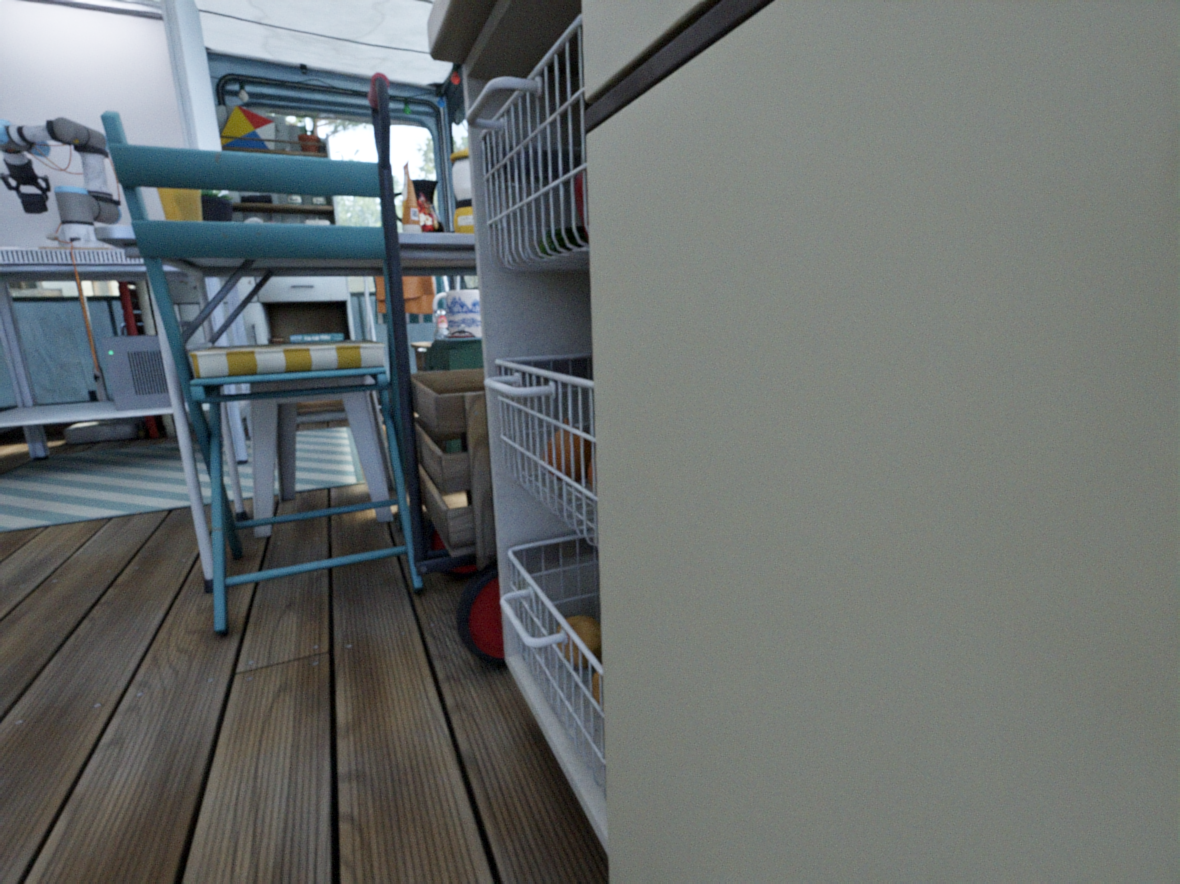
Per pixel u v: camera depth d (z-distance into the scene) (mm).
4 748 792
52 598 1228
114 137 868
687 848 318
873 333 171
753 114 206
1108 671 127
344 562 1164
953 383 151
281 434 1801
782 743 232
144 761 760
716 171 228
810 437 199
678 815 323
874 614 183
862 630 188
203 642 1040
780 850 242
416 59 3141
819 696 210
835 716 204
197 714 848
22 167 2168
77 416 2148
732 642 256
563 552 753
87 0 2315
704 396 253
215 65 3120
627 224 297
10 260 1908
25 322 3006
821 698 209
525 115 645
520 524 736
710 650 273
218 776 731
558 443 631
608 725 405
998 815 153
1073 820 137
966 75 139
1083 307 123
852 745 198
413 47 2989
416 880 587
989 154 136
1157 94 109
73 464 2421
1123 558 122
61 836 651
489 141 581
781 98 193
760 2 196
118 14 2389
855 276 174
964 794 162
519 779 711
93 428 2871
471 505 867
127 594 1237
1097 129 117
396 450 1311
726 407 240
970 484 150
